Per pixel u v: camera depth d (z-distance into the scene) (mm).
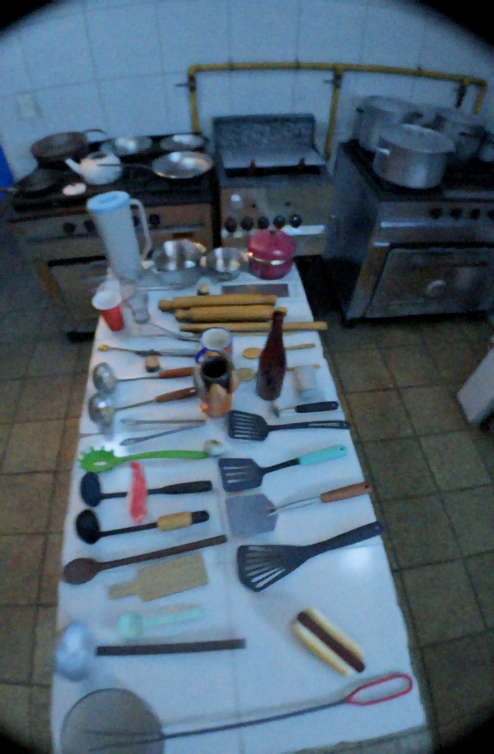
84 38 1459
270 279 1260
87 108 1722
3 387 2035
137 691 603
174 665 630
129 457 852
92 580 718
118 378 1023
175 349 1060
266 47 1586
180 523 756
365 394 1982
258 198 1688
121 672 621
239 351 1077
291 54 1618
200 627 669
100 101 1704
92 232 1688
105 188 1582
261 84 1724
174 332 1094
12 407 1953
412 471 1717
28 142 1807
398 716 568
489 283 2051
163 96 1726
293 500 815
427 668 1236
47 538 1546
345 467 860
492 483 1668
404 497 1644
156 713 582
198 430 923
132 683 610
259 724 572
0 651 1271
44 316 2375
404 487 1671
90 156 1591
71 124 1772
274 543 761
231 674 621
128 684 609
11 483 1695
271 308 1119
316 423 916
